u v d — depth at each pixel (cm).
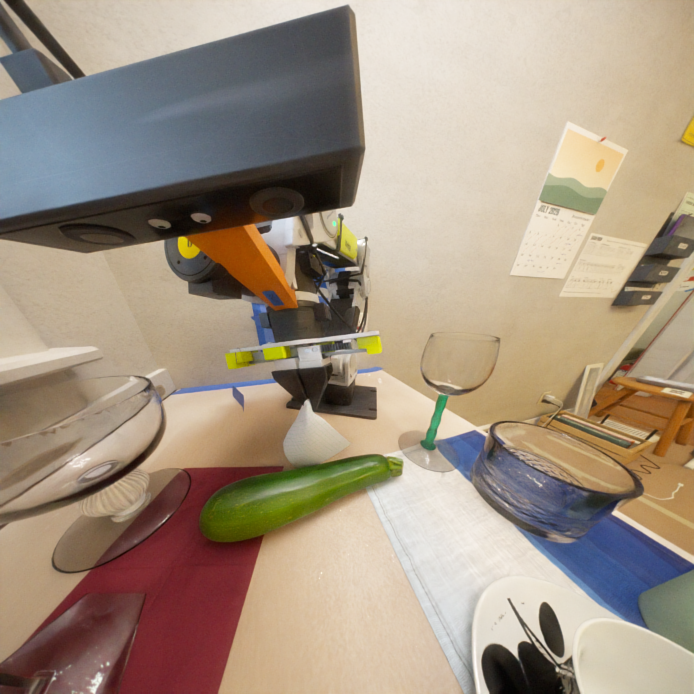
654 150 55.0
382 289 48.5
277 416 32.2
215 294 11.0
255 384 45.9
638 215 64.7
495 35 33.9
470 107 37.4
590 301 78.1
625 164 54.1
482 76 35.9
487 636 9.7
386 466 19.0
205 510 14.1
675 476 83.9
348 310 31.6
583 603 10.7
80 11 22.2
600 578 12.7
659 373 151.6
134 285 34.0
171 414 33.0
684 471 86.5
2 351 17.7
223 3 24.7
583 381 104.7
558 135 44.9
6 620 11.2
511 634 10.0
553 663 9.4
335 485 16.8
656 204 65.0
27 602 11.8
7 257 19.9
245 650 10.1
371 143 35.3
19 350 18.8
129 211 5.2
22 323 19.0
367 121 33.8
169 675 9.4
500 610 10.6
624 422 123.8
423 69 33.0
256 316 41.8
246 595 12.1
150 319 36.8
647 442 86.0
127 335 33.9
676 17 41.5
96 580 12.7
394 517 16.5
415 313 54.7
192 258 10.0
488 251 53.0
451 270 52.1
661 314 185.8
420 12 30.1
